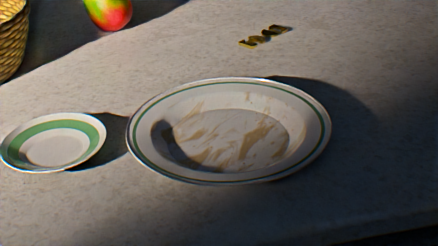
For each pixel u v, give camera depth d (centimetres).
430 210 58.9
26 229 62.3
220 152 69.2
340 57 86.8
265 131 71.9
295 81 82.3
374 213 58.8
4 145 73.7
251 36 94.9
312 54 88.6
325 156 67.3
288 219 59.3
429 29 91.3
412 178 62.5
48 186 68.2
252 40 94.6
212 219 60.5
